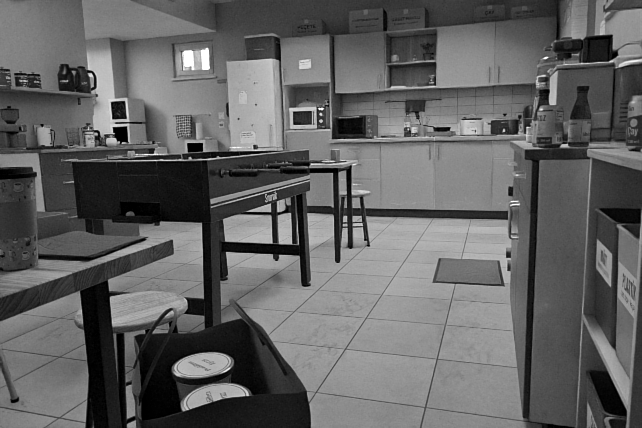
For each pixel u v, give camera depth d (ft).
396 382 6.483
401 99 20.244
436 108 19.886
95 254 2.919
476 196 18.133
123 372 4.670
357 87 19.642
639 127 3.455
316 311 9.172
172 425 1.575
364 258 12.998
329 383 6.500
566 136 5.836
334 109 20.150
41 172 11.915
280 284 10.906
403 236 15.644
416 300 9.633
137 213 7.444
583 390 4.455
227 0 21.622
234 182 7.387
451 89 19.607
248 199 7.827
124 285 11.134
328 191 20.241
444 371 6.746
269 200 8.572
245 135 20.260
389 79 19.932
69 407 6.077
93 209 7.372
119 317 4.727
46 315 9.333
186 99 23.210
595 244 4.245
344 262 12.644
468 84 18.392
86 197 7.377
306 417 1.732
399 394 6.183
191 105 23.179
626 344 3.239
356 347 7.578
